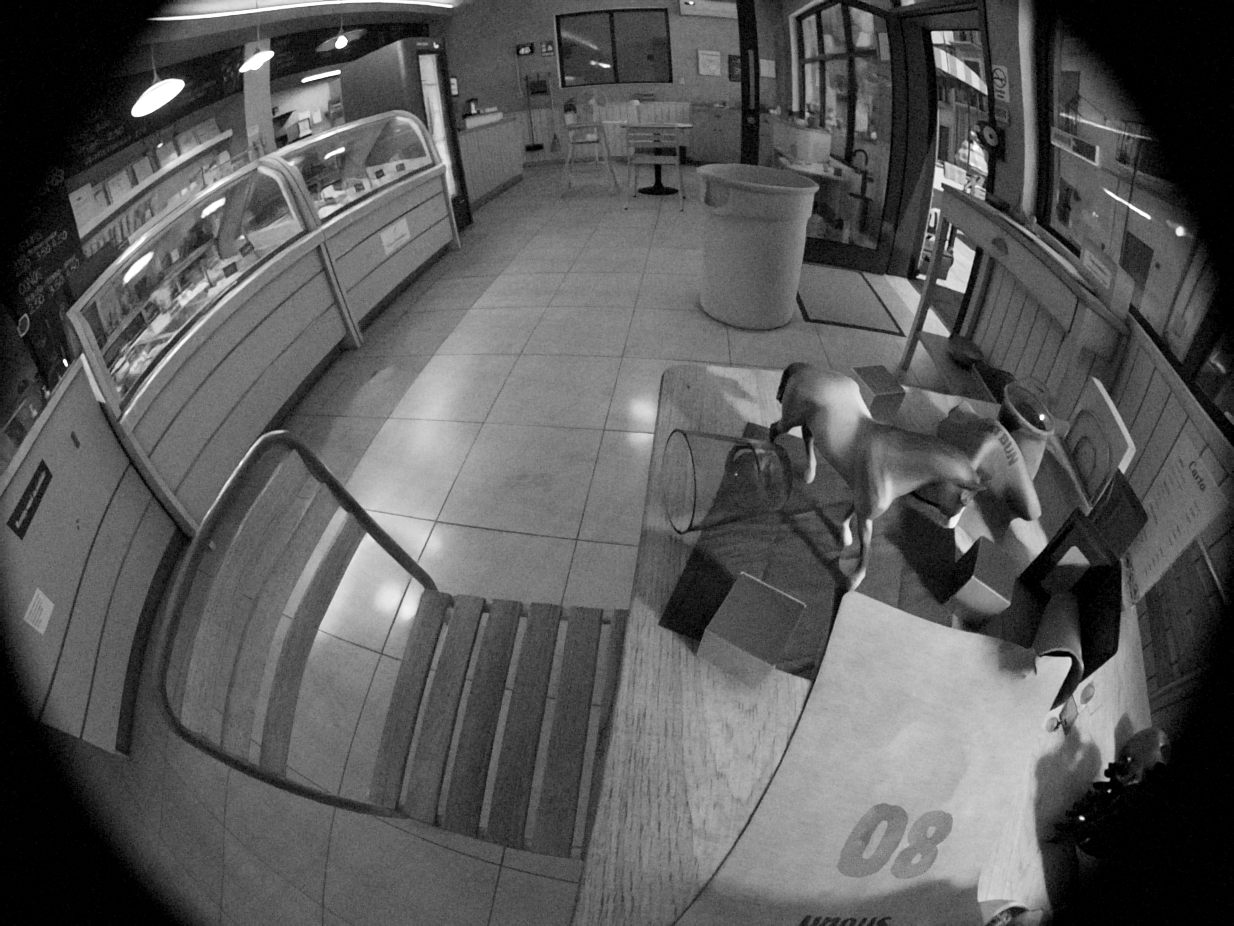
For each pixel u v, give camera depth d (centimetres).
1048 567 25.0
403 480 145.1
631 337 196.9
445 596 68.6
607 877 19.1
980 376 114.5
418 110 226.7
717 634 26.0
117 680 57.0
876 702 25.3
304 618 45.8
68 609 38.0
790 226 159.6
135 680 71.6
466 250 304.1
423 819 42.8
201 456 119.9
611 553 121.9
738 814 21.7
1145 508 18.6
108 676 51.7
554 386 174.9
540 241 300.3
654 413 160.3
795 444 43.8
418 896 54.8
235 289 125.3
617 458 146.3
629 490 136.8
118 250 61.2
